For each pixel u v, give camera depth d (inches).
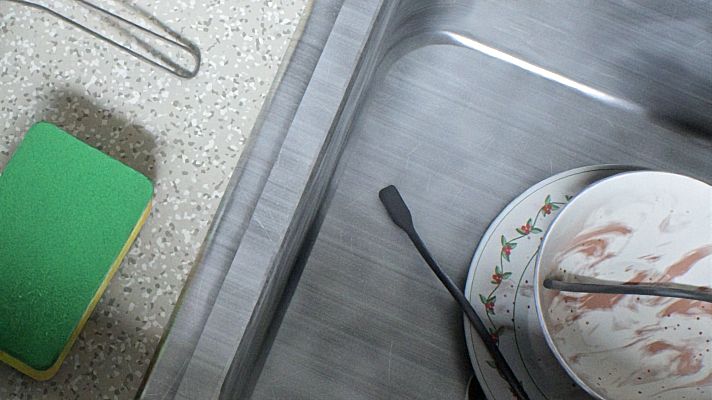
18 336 30.32
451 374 38.63
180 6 33.95
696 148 40.56
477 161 40.27
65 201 31.14
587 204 37.53
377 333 38.87
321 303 39.04
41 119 33.10
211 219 32.58
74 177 31.30
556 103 40.80
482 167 40.22
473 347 38.06
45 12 33.81
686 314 38.49
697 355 37.93
